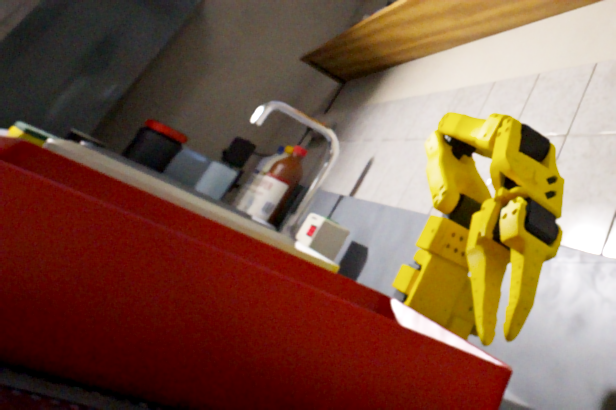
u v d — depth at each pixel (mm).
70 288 167
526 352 578
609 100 760
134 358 174
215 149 2509
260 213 1416
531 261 381
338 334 211
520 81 999
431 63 1471
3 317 158
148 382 175
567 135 790
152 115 2385
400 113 1401
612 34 867
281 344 199
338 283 372
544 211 411
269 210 1429
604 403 475
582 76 850
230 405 188
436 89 1323
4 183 162
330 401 206
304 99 2598
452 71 1313
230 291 192
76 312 167
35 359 161
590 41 906
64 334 165
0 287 158
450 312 454
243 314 193
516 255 385
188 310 184
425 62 1516
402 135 1295
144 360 176
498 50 1177
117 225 176
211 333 187
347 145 1588
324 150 1749
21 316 160
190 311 184
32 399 149
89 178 302
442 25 1312
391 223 1013
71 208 170
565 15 1033
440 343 235
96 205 173
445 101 1218
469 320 493
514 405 450
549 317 582
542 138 479
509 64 1092
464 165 557
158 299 180
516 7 1095
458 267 463
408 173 1136
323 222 1001
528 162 449
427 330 331
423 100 1329
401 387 223
